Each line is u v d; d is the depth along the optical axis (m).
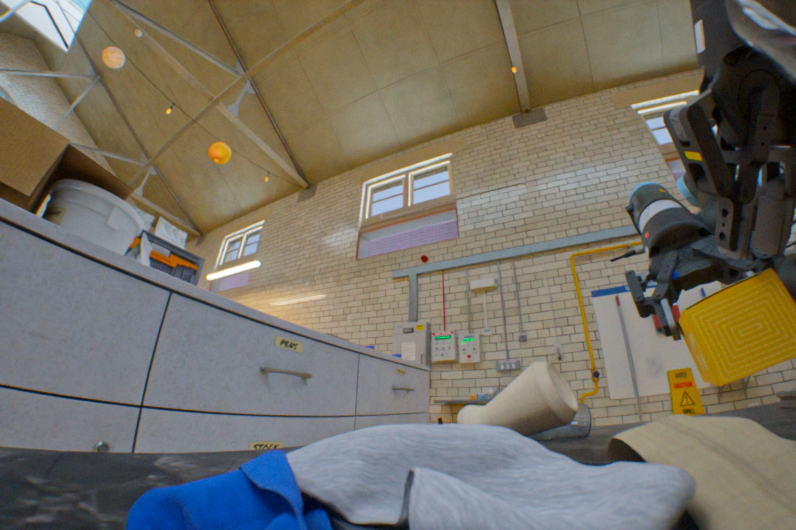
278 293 4.827
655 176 2.758
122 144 6.192
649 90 3.149
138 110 5.466
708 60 0.120
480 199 3.729
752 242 0.196
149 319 0.407
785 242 0.128
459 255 3.547
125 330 0.370
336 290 4.234
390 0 3.476
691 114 0.124
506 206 3.513
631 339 2.332
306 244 4.989
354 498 0.089
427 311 3.444
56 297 0.291
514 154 3.765
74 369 0.296
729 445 0.059
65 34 4.705
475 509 0.059
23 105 4.715
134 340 0.379
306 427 0.667
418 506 0.062
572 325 2.650
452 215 4.027
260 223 6.139
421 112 4.383
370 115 4.594
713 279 0.222
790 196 0.119
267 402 0.586
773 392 1.586
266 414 0.576
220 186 6.256
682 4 2.535
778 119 0.109
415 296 3.541
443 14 3.459
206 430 0.451
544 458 0.089
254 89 4.652
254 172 5.806
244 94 4.798
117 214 0.544
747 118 0.115
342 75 4.284
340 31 3.871
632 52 3.086
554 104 3.789
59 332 0.288
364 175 5.016
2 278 0.236
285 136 5.156
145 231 0.882
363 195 4.859
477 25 3.448
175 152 5.964
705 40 0.117
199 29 4.163
